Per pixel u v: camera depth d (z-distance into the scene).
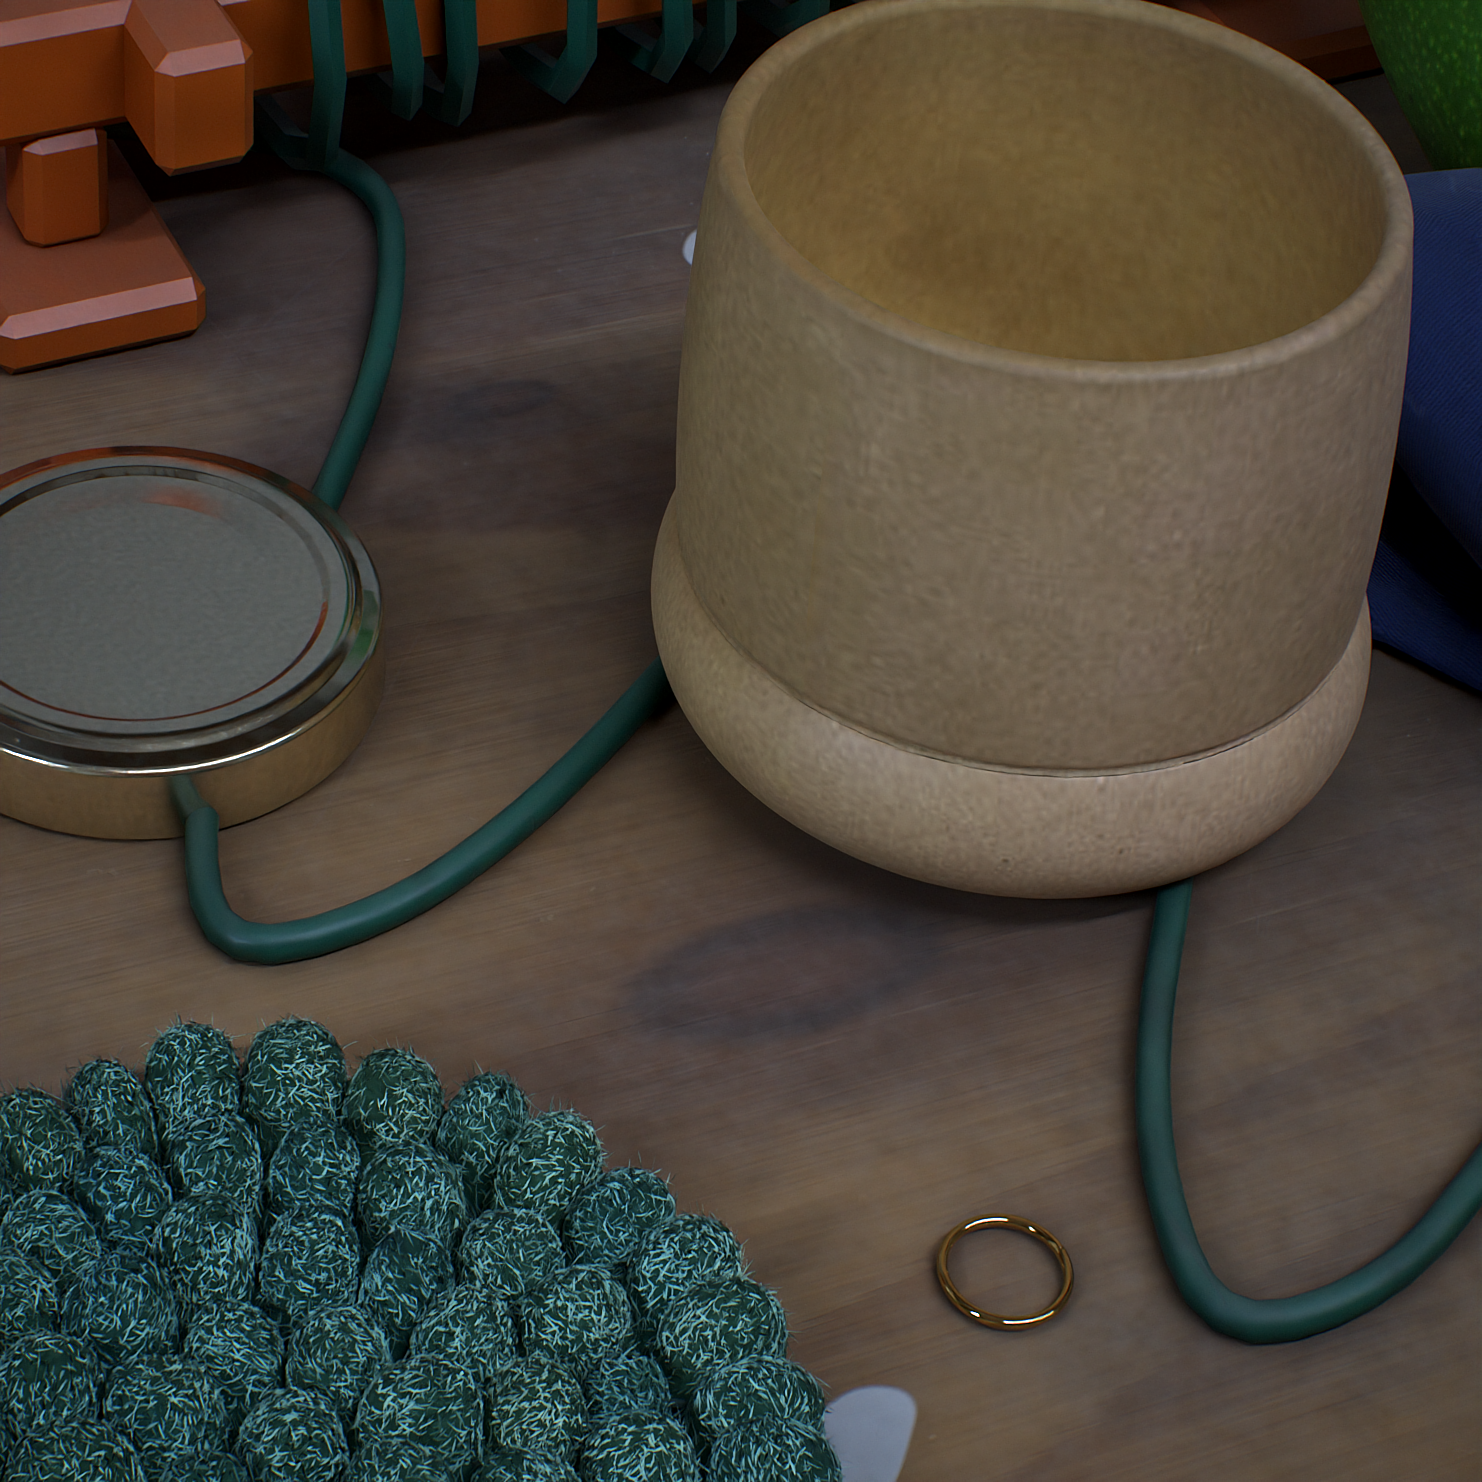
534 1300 0.395
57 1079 0.427
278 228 0.556
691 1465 0.383
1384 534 0.507
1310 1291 0.412
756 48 0.604
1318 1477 0.398
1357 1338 0.413
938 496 0.425
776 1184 0.423
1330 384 0.429
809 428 0.431
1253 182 0.479
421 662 0.485
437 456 0.518
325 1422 0.380
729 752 0.457
